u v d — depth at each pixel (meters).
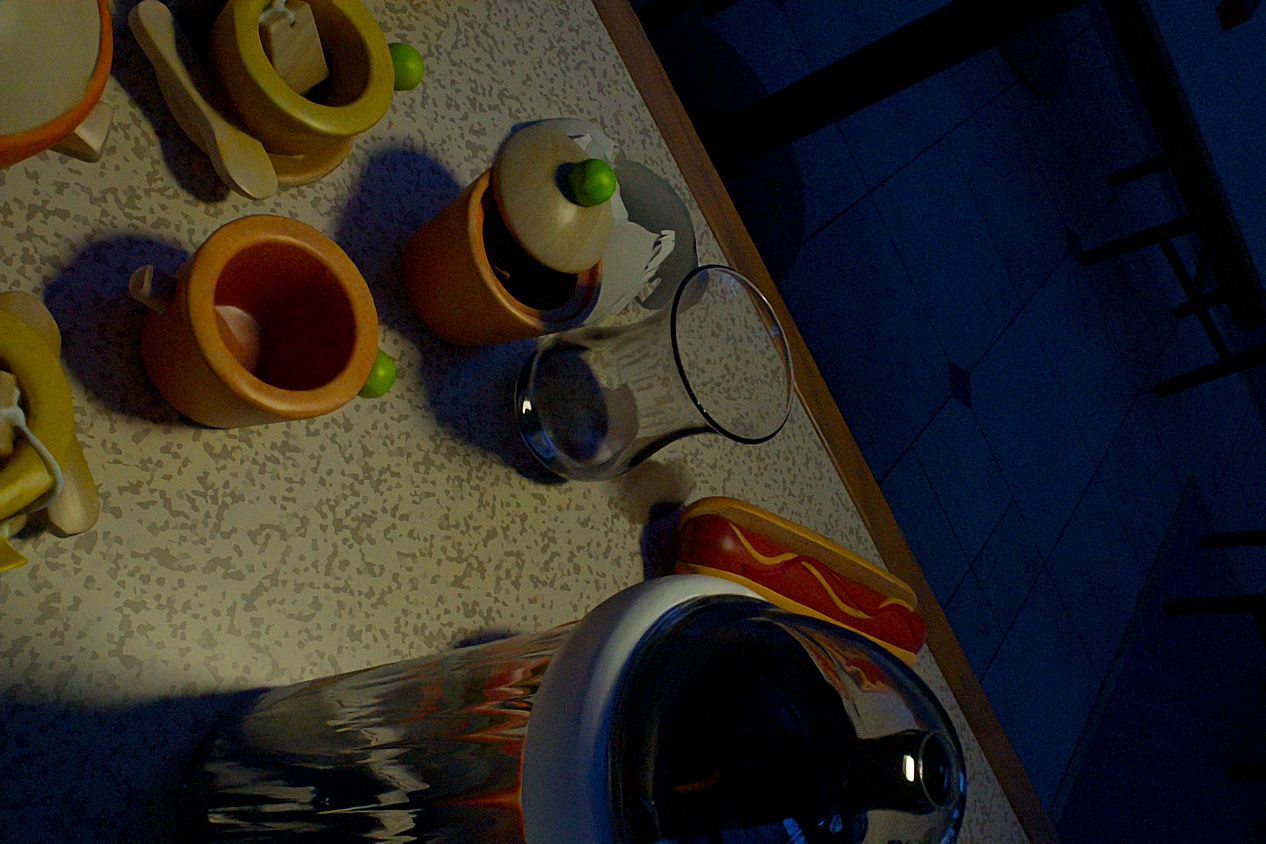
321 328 0.347
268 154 0.372
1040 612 2.322
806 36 2.200
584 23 0.515
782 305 0.571
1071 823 2.211
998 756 0.615
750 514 0.468
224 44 0.344
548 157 0.390
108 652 0.310
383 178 0.414
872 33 2.395
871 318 2.126
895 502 2.037
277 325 0.354
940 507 2.142
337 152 0.387
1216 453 3.290
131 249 0.341
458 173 0.440
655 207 0.488
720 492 0.505
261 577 0.346
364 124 0.364
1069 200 2.950
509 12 0.482
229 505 0.344
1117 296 3.030
